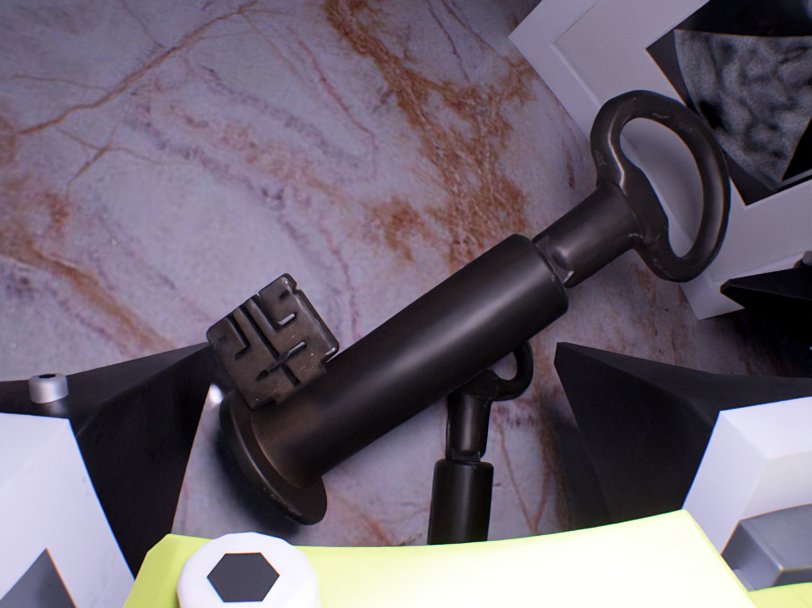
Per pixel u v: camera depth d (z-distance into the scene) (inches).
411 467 7.25
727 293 5.52
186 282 6.48
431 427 7.54
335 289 7.40
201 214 6.76
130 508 2.37
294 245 7.27
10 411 1.98
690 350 10.70
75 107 6.14
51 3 6.25
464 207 8.73
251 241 7.01
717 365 11.14
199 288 6.54
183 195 6.70
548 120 10.28
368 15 8.91
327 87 8.12
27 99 5.82
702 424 2.31
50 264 5.62
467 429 7.07
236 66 7.48
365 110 8.34
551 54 9.92
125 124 6.47
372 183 8.06
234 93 7.37
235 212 6.99
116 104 6.45
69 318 5.62
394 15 9.20
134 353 5.95
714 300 10.37
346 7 8.74
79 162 6.05
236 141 7.22
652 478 2.76
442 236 8.39
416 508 7.13
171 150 6.74
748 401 2.42
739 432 1.99
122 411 2.43
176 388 3.32
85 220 5.97
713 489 2.13
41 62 6.01
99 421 2.15
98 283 5.91
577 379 4.09
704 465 2.25
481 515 6.53
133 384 2.64
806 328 5.49
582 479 8.53
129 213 6.29
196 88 7.10
